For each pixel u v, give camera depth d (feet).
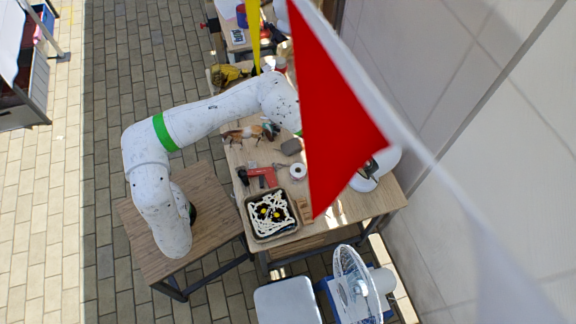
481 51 3.013
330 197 0.832
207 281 5.933
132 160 3.043
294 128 3.005
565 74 2.330
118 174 7.470
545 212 2.776
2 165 7.523
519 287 0.285
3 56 6.646
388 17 4.332
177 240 3.747
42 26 8.330
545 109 2.547
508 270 0.293
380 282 3.910
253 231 4.318
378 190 4.682
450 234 4.214
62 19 10.115
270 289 5.028
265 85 3.041
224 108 3.231
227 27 6.206
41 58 8.677
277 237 4.164
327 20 6.408
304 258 6.624
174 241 3.725
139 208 2.972
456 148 3.686
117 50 9.464
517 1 2.543
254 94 3.206
